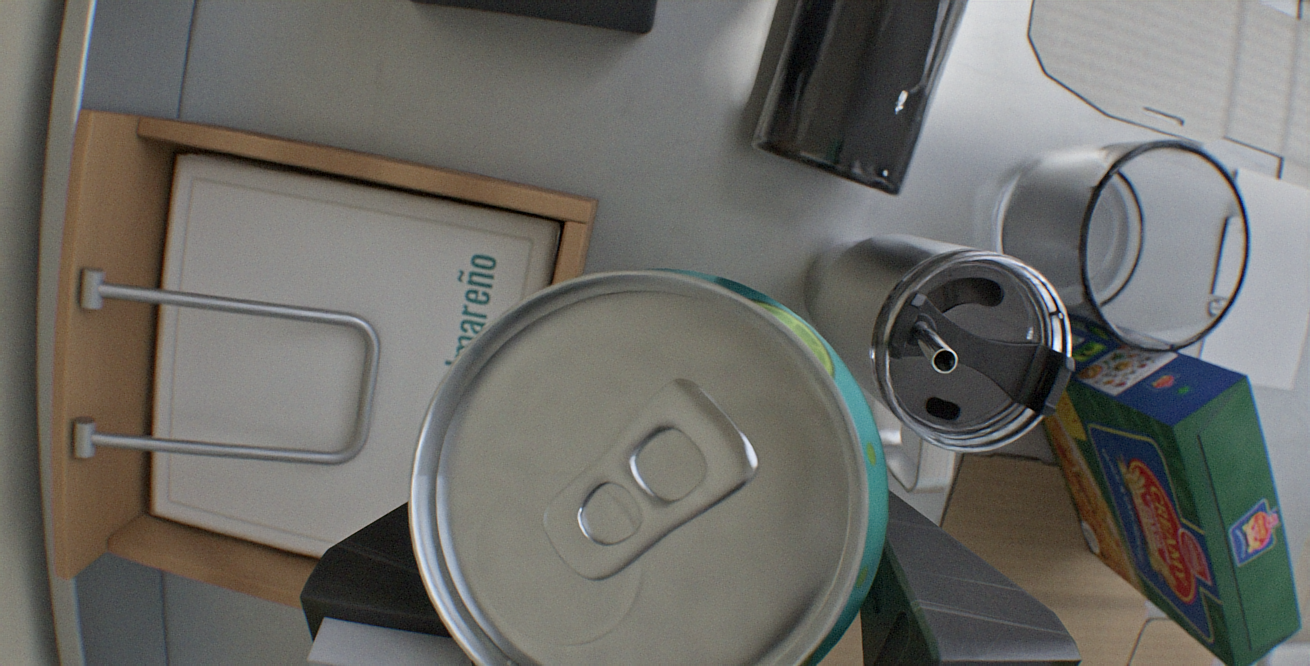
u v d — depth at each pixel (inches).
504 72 13.51
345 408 12.66
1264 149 14.30
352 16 13.18
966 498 15.25
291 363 12.48
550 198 11.23
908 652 4.89
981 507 15.30
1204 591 10.78
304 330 12.40
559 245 12.80
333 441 12.74
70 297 9.94
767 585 3.86
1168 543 11.46
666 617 3.90
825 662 15.74
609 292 4.26
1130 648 16.20
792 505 3.91
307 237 12.14
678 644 3.87
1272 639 10.56
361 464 12.83
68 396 10.23
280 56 13.22
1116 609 15.98
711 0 13.46
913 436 15.03
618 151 13.85
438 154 13.70
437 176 11.09
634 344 4.19
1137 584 13.61
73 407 10.41
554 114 13.68
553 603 4.01
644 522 3.96
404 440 12.79
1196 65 13.93
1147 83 13.96
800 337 4.18
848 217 14.24
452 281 12.38
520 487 4.15
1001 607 4.96
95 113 9.56
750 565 3.88
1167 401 10.35
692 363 4.12
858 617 15.59
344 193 12.05
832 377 4.10
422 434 4.13
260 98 13.33
